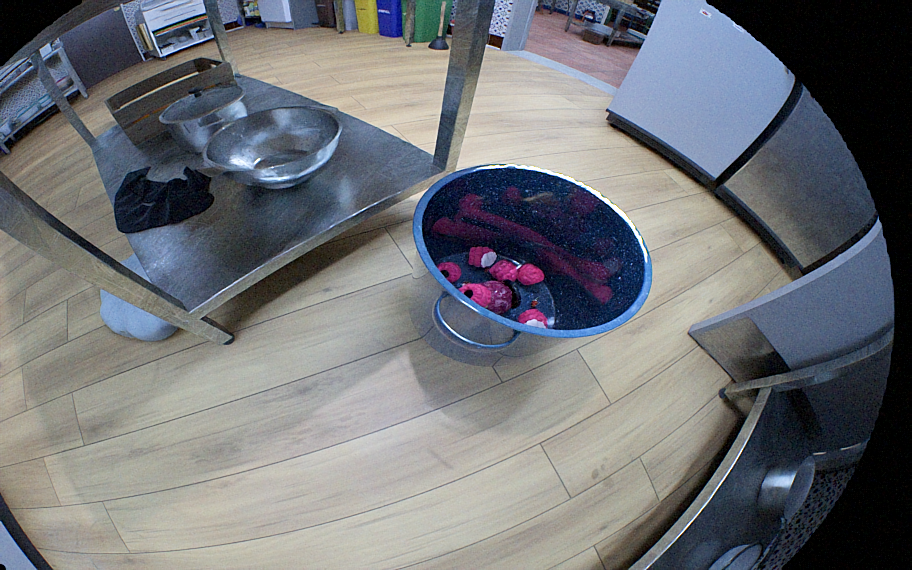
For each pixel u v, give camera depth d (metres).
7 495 0.461
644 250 0.445
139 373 0.683
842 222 0.427
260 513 0.567
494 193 0.584
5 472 0.502
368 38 1.624
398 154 0.684
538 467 0.617
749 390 0.555
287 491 0.592
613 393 0.683
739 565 0.275
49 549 0.408
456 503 0.588
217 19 0.641
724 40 0.308
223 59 0.856
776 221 0.763
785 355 0.479
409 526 0.566
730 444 0.606
